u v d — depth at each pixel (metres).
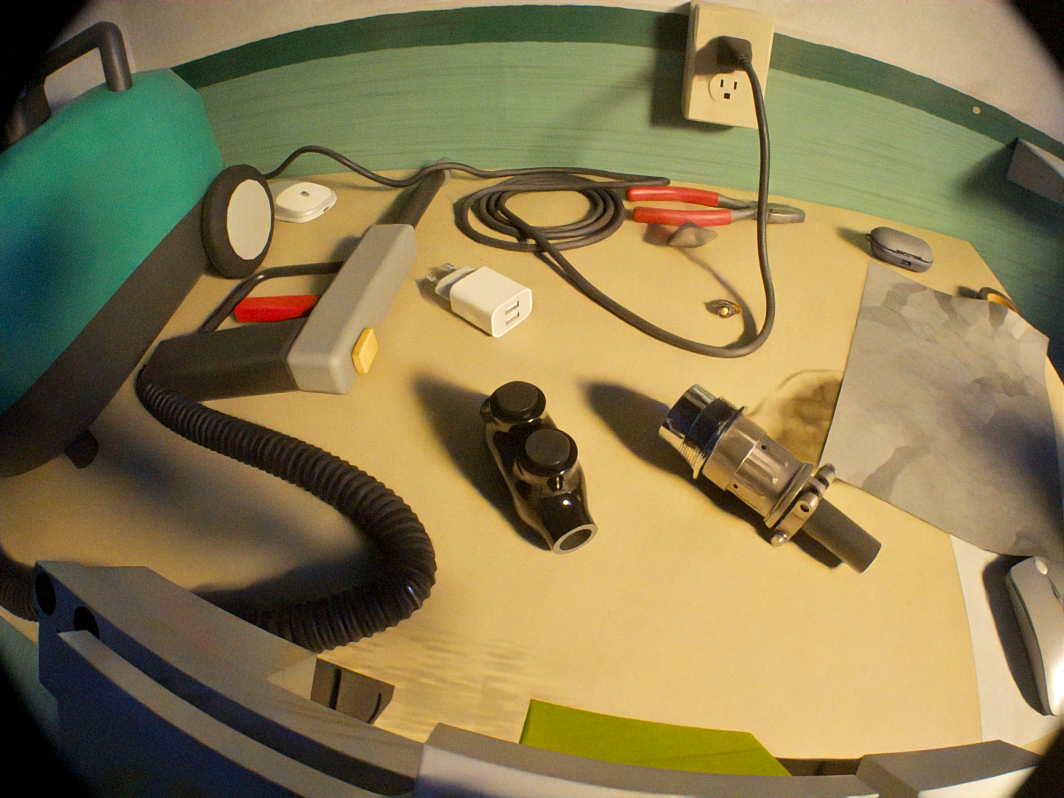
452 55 0.456
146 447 0.295
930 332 0.376
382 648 0.222
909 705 0.189
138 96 0.261
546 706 0.056
